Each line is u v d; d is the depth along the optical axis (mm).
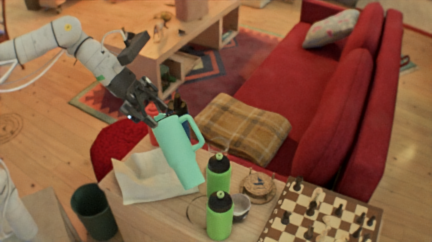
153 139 1240
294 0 4233
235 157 1369
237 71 2899
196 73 2867
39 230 1130
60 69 2940
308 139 1283
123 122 1908
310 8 2698
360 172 1122
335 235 919
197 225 1012
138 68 2447
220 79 2805
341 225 945
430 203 1839
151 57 2312
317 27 2372
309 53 2356
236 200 1043
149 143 1275
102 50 802
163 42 2472
